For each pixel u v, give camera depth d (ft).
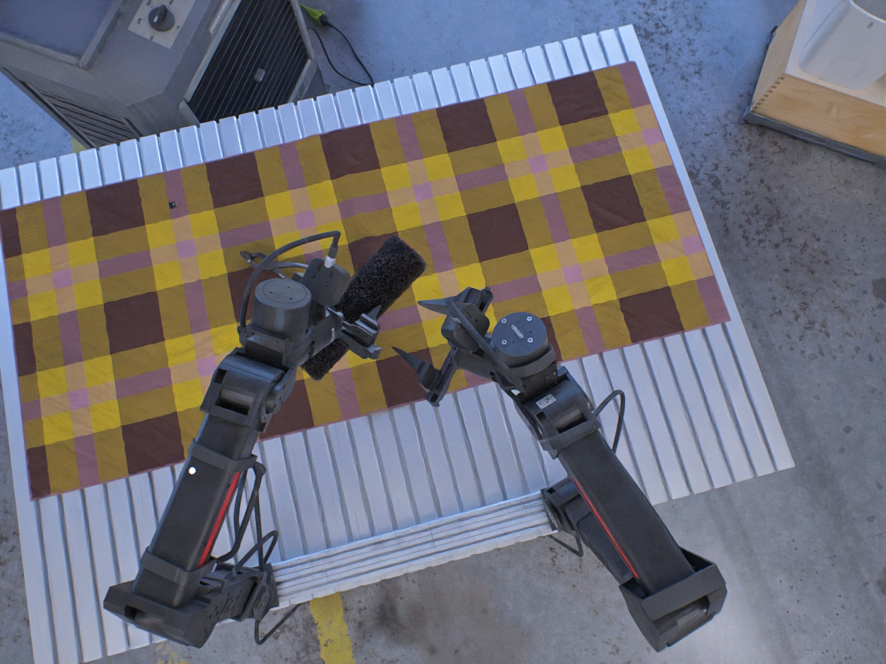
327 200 4.006
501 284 3.897
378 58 7.595
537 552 6.412
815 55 6.316
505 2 7.762
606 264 3.926
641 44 7.644
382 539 3.519
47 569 3.581
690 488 3.670
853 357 6.843
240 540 2.273
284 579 3.474
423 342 3.819
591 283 3.900
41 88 4.522
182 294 3.879
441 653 6.212
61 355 3.797
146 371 3.778
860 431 6.676
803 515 6.495
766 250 7.097
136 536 3.620
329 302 2.501
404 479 3.655
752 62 7.597
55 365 3.784
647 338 3.828
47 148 7.337
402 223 3.979
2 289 3.885
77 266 3.915
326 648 6.217
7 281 3.893
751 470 3.706
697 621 2.317
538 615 6.287
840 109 6.775
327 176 4.038
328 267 2.491
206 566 2.173
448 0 7.766
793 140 7.382
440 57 7.600
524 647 6.225
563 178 4.046
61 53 4.090
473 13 7.729
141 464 3.664
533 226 3.976
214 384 2.222
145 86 4.208
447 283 3.898
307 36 5.999
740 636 6.251
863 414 6.714
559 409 2.409
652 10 7.744
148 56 4.237
